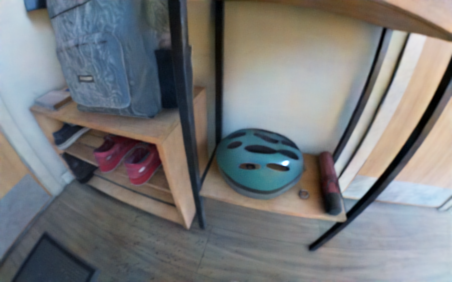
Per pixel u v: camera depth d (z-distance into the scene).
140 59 0.297
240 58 0.467
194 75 0.539
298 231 0.592
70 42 0.256
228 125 0.624
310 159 0.548
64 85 0.644
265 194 0.416
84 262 0.446
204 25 0.433
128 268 0.468
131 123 0.365
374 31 0.304
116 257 0.491
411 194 0.549
